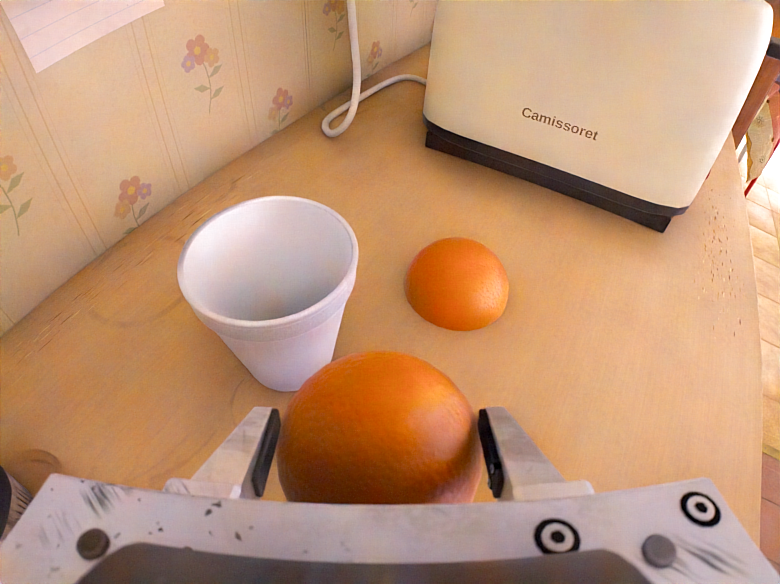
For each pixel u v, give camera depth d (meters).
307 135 0.415
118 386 0.228
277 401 0.228
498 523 0.068
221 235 0.207
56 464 0.193
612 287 0.290
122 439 0.207
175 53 0.284
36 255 0.253
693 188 0.299
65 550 0.060
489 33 0.297
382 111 0.454
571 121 0.307
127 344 0.247
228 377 0.236
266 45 0.358
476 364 0.247
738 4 0.205
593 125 0.300
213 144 0.358
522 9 0.273
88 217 0.280
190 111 0.321
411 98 0.479
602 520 0.066
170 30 0.271
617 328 0.265
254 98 0.376
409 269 0.280
